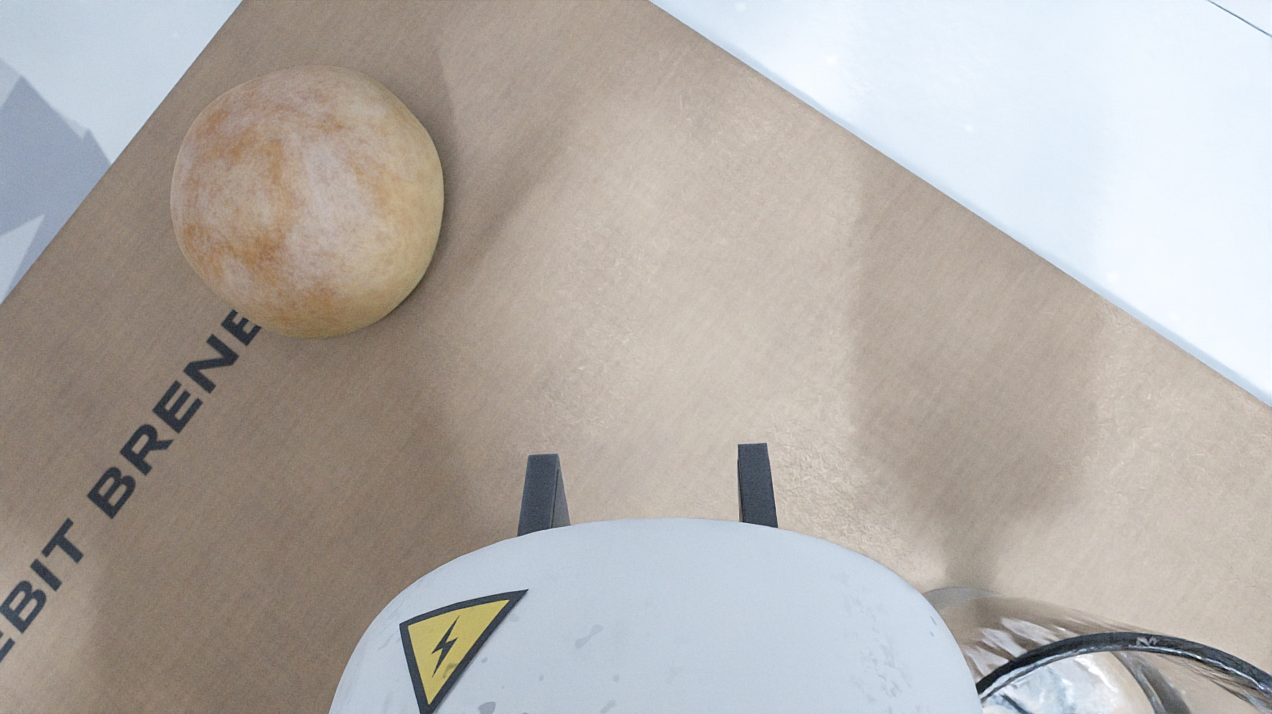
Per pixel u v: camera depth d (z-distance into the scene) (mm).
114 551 359
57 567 361
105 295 375
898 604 112
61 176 390
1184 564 310
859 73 352
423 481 347
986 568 318
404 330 357
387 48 375
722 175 349
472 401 349
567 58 364
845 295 337
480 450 346
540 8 369
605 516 337
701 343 341
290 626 346
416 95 370
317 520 350
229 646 348
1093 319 325
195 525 356
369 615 343
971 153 343
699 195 349
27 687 356
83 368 372
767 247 343
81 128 392
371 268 323
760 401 335
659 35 360
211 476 358
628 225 351
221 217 315
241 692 345
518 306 352
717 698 94
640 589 104
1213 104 334
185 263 373
